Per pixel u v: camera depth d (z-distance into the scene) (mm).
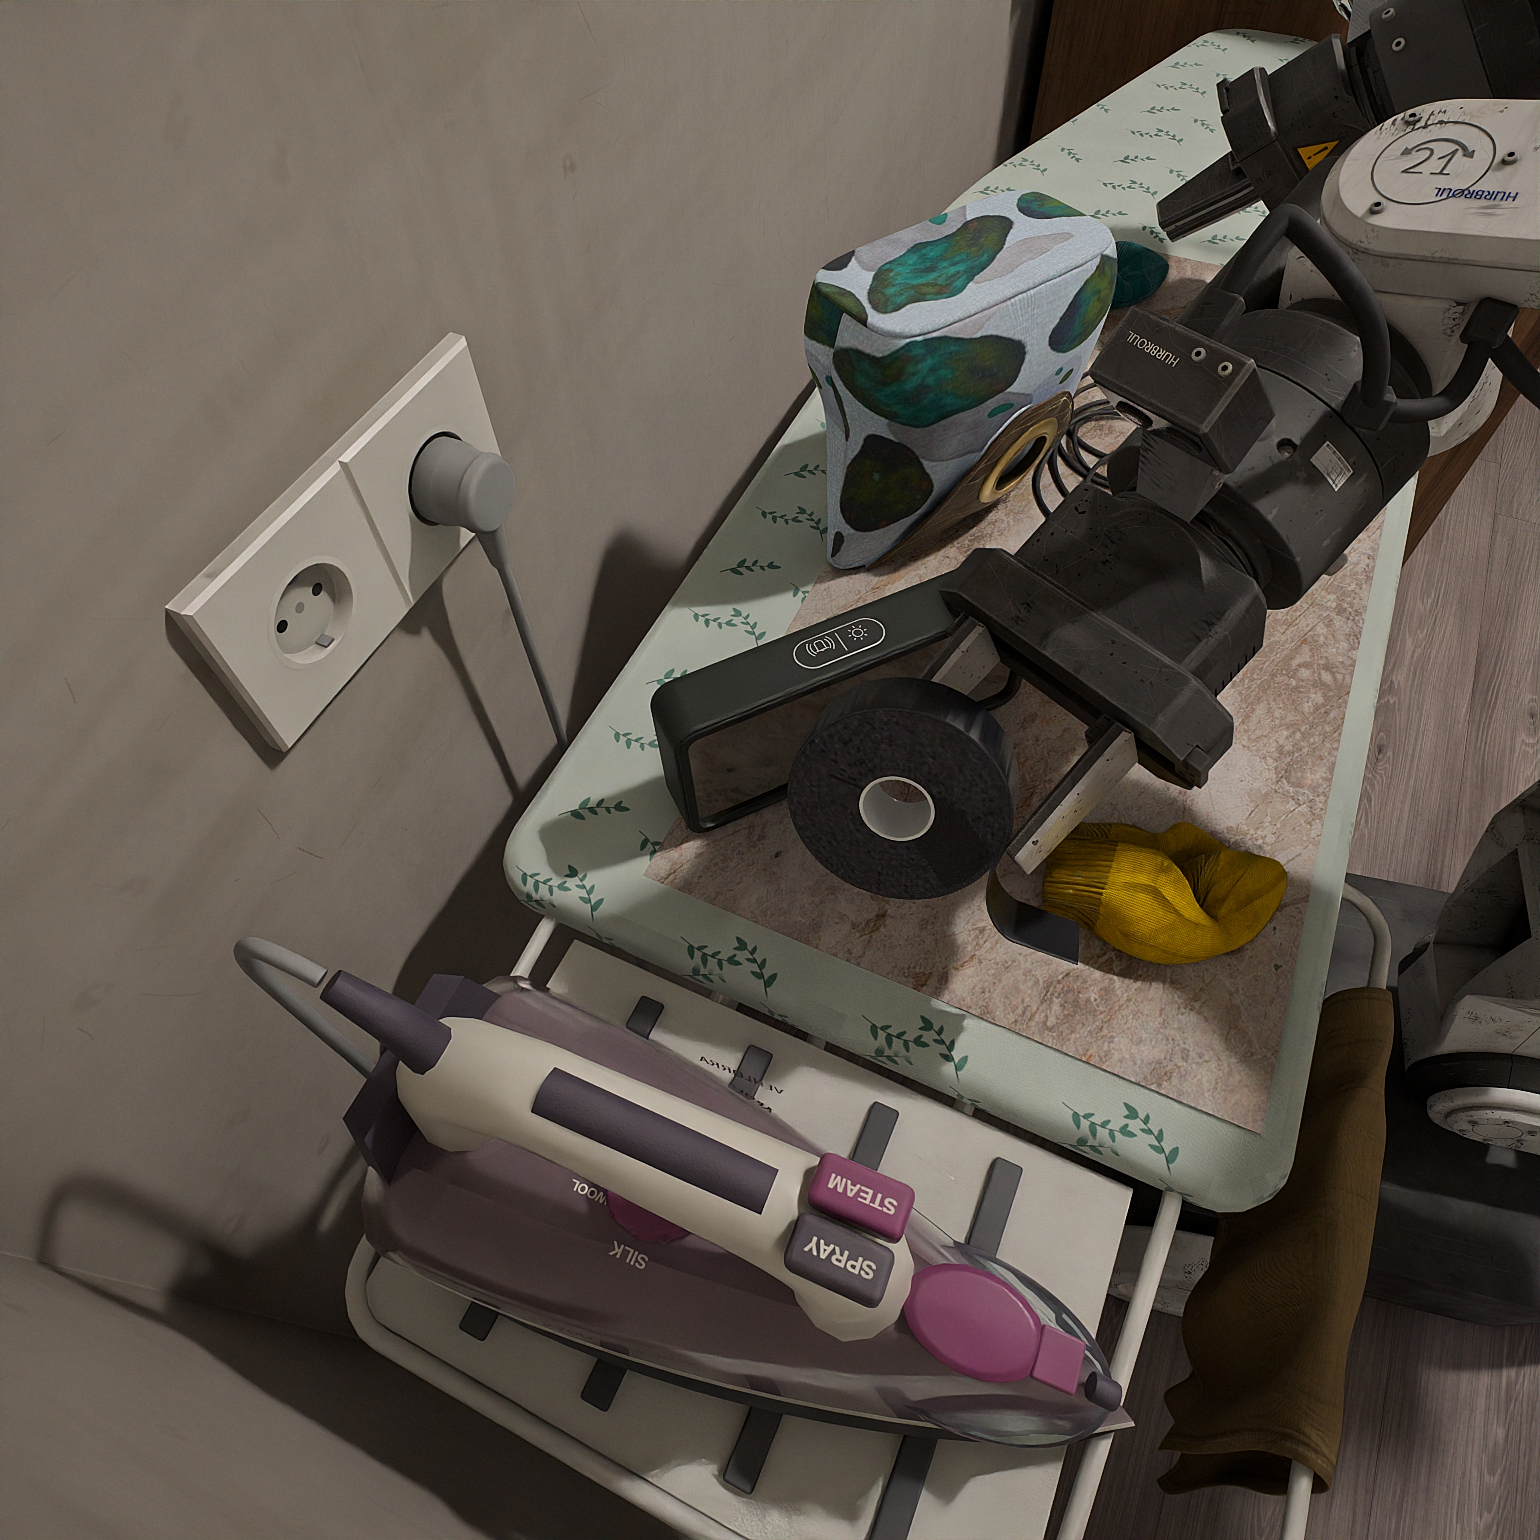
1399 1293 1084
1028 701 545
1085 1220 422
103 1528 205
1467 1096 976
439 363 422
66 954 363
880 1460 378
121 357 306
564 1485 563
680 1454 381
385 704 480
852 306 485
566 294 499
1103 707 369
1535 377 346
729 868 494
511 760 608
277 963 300
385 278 390
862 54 720
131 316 305
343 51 340
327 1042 383
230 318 335
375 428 401
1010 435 537
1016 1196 427
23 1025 357
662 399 625
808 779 386
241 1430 326
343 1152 587
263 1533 249
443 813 559
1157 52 1057
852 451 539
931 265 505
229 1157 490
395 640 470
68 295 286
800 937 474
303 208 346
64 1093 384
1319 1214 458
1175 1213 419
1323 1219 454
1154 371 297
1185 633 355
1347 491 352
